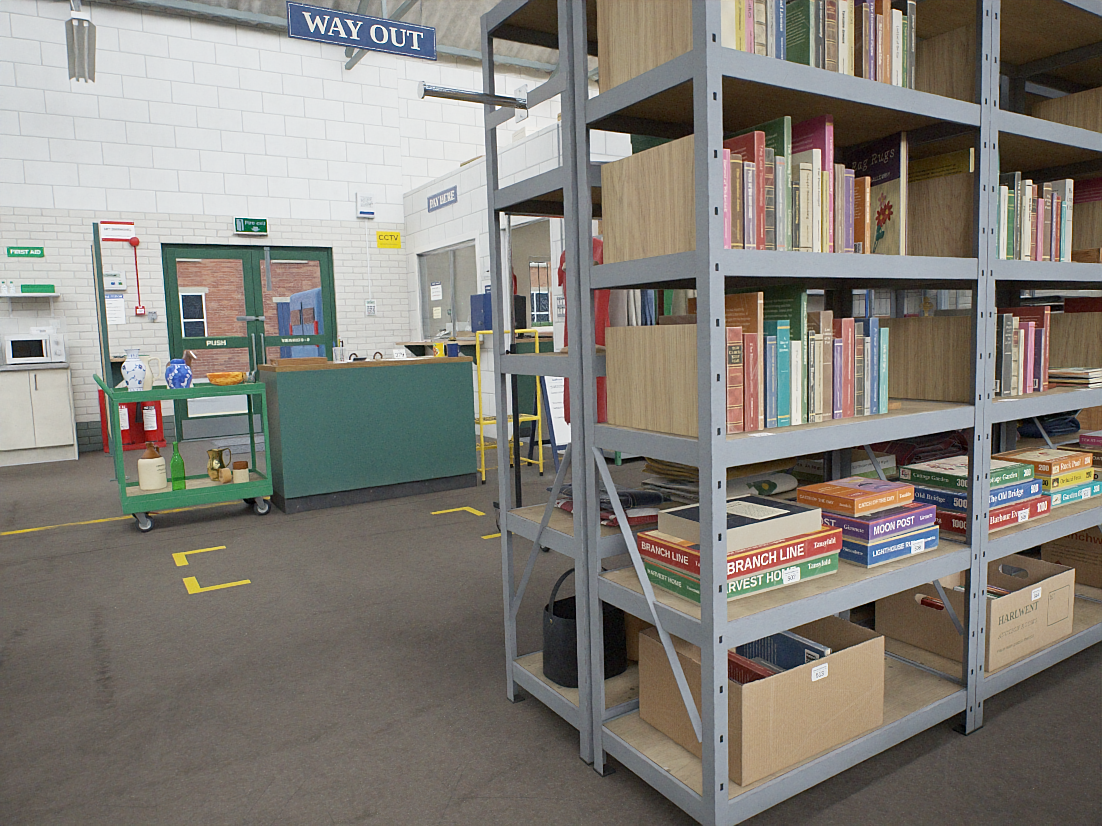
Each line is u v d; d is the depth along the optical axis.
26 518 4.777
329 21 4.405
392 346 9.312
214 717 2.174
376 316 9.181
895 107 1.627
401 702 2.232
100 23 7.508
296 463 4.673
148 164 7.817
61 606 3.139
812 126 1.660
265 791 1.809
